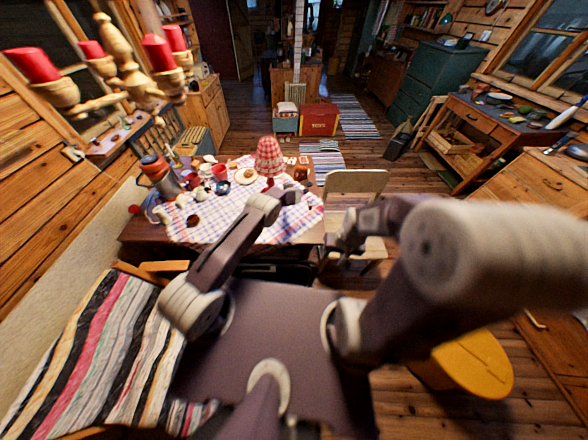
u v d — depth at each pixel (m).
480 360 0.836
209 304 0.349
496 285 0.113
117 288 0.773
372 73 3.843
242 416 0.135
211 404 0.720
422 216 0.164
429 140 2.376
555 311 0.119
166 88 0.501
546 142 1.495
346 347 0.312
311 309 0.461
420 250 0.163
